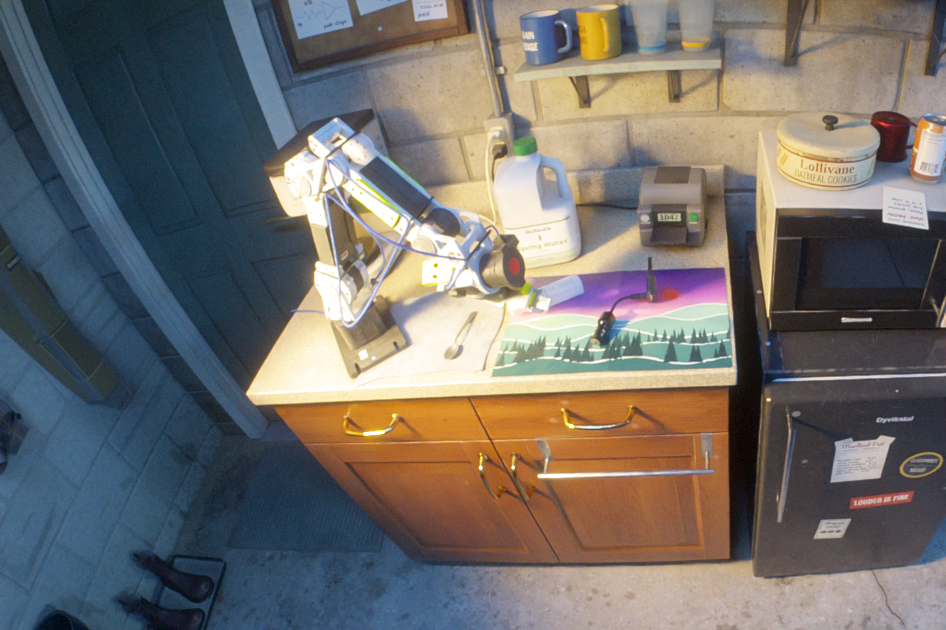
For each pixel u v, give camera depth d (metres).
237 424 1.796
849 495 1.259
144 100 0.876
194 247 1.241
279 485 1.710
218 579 1.410
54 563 0.919
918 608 1.570
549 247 1.085
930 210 0.925
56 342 0.930
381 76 0.984
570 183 1.246
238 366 1.638
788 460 1.051
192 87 0.901
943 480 1.249
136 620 1.225
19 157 0.745
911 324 1.088
